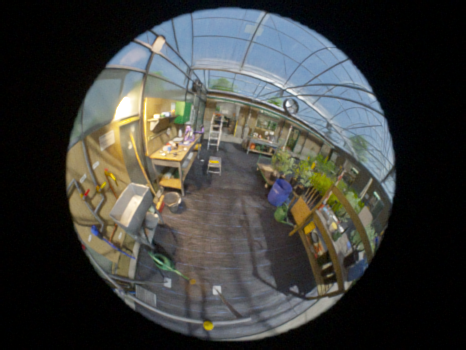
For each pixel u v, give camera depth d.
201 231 1.443
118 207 0.592
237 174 3.067
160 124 1.482
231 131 8.030
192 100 5.505
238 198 2.252
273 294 0.612
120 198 0.647
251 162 4.002
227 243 1.359
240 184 2.690
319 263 0.715
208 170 2.939
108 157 0.471
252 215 1.918
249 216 1.886
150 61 0.392
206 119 6.299
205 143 4.867
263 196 2.458
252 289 0.732
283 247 1.352
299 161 6.139
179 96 5.042
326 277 0.425
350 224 1.619
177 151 1.697
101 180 0.382
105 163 0.434
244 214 1.906
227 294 0.652
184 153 1.676
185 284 0.662
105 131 0.341
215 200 2.072
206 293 0.622
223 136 6.748
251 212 1.978
